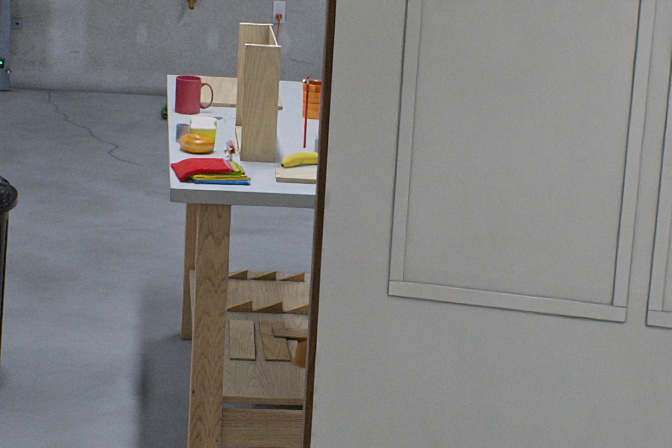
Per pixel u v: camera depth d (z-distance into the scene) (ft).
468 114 8.051
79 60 32.488
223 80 19.636
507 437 8.338
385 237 8.220
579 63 7.937
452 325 8.263
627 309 8.136
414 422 8.384
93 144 28.694
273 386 16.571
